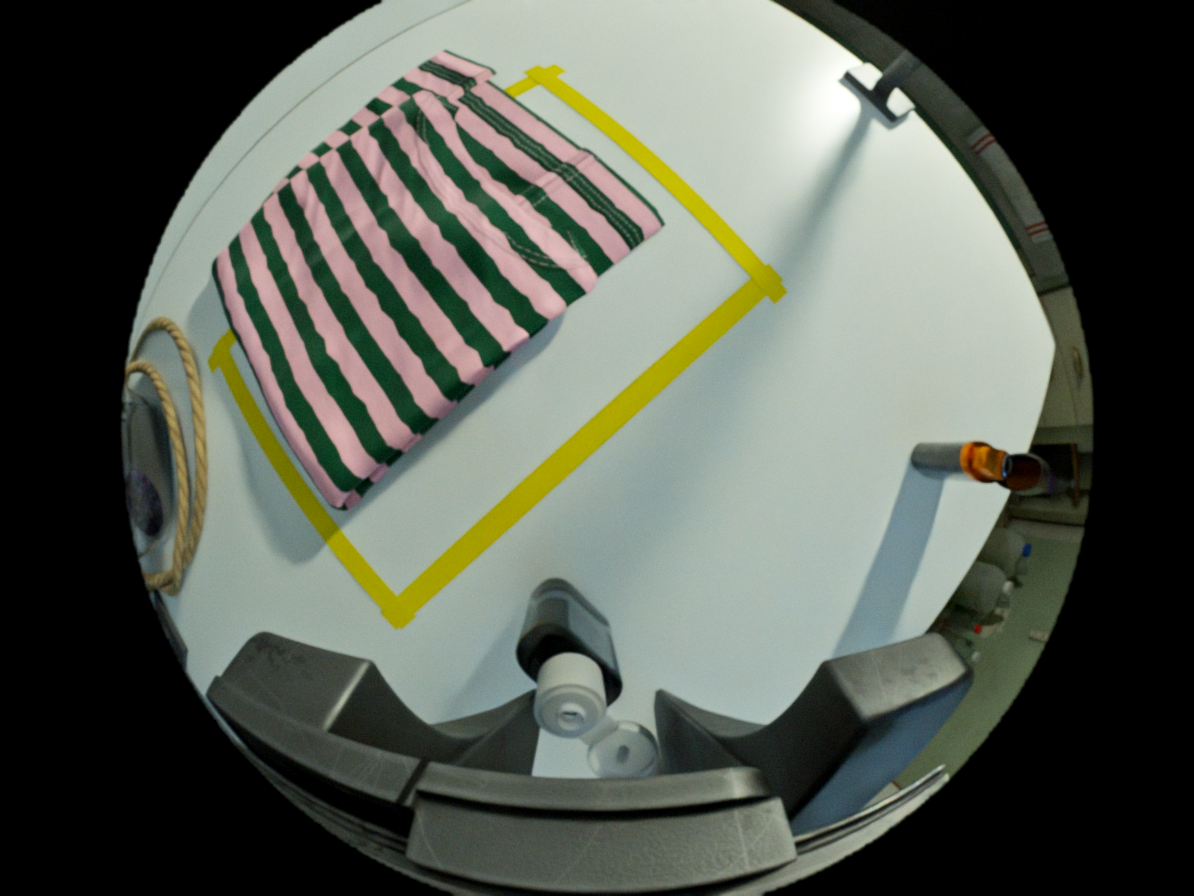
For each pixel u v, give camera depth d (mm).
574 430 187
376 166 174
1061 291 445
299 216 168
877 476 201
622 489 189
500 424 184
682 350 193
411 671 176
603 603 186
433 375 170
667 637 189
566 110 191
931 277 211
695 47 201
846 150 208
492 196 180
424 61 184
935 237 213
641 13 199
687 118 198
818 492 198
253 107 123
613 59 195
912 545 203
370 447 163
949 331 211
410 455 180
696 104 199
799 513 196
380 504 178
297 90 158
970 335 213
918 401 206
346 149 169
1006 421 216
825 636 197
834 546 198
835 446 199
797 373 198
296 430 159
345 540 175
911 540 203
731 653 191
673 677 188
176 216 128
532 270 177
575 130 191
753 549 194
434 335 174
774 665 193
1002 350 217
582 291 177
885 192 210
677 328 193
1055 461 922
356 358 169
